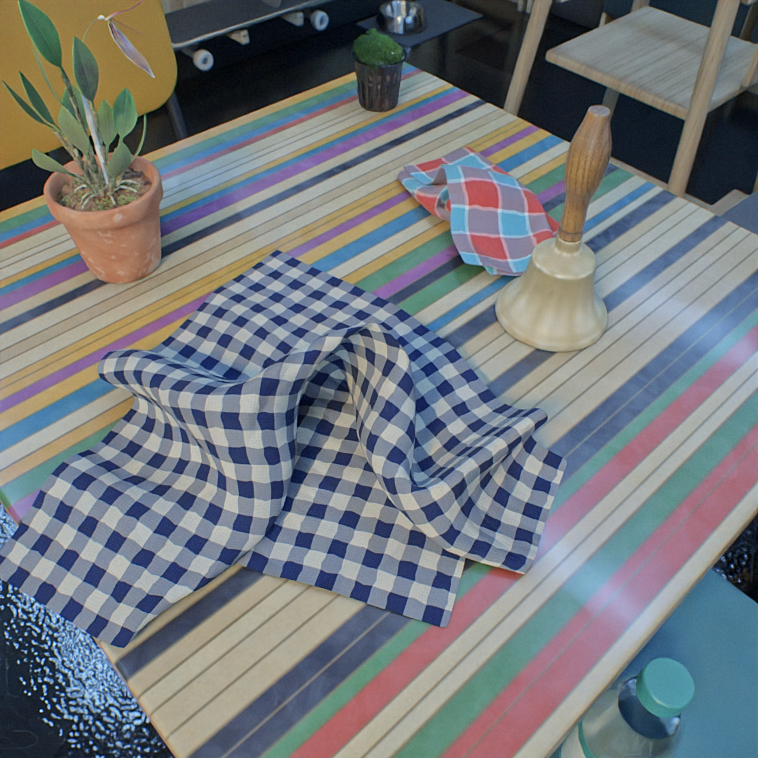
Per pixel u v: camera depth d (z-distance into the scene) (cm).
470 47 257.2
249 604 39.3
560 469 45.5
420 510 40.0
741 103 233.8
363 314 54.6
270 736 34.9
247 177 66.7
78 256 58.7
